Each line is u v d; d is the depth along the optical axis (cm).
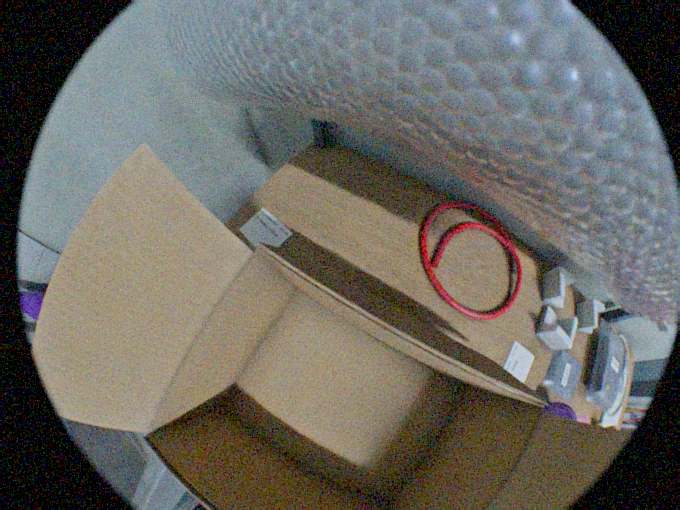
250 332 22.9
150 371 9.7
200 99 35.8
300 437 21.7
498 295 31.2
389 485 17.9
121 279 7.6
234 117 49.6
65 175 12.4
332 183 41.1
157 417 9.9
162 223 9.6
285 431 22.0
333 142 48.4
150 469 10.0
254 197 39.8
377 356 27.3
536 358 25.6
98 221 5.7
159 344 10.5
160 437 9.4
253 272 18.0
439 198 39.9
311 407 23.9
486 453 12.1
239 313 18.7
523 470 7.0
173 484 13.7
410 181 41.7
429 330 20.8
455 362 12.5
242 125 54.3
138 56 13.8
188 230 11.3
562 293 25.2
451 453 16.5
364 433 22.3
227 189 65.0
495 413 15.6
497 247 35.3
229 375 22.0
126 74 14.3
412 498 14.0
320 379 25.8
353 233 36.1
